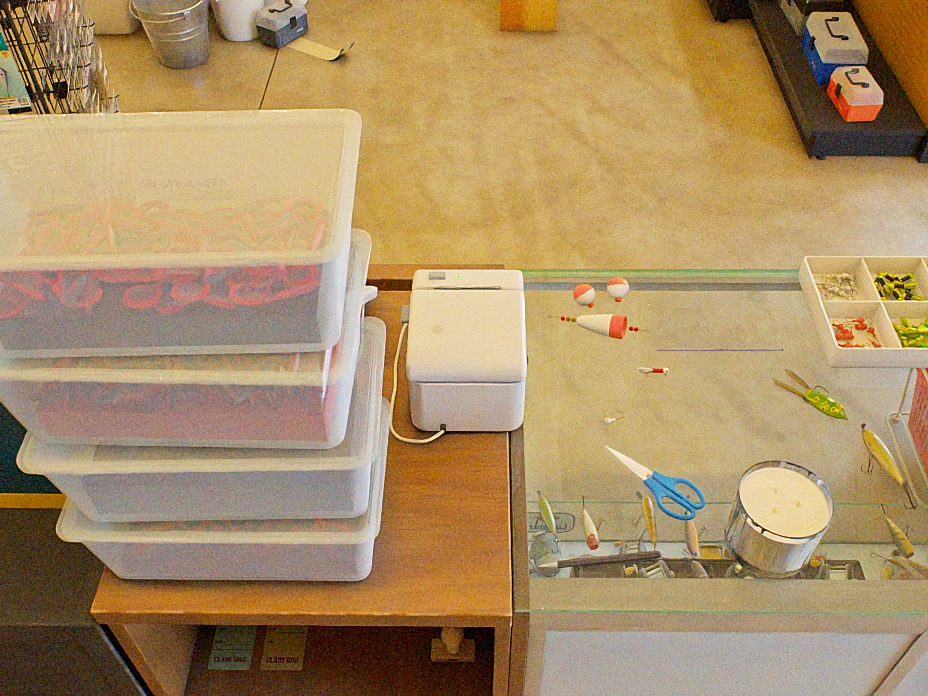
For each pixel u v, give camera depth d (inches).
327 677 49.81
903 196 117.17
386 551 40.91
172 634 47.41
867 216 114.42
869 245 110.55
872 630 40.78
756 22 142.51
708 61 141.25
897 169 121.23
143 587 39.80
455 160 123.70
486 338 42.84
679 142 126.11
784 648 42.52
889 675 44.30
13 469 42.94
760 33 144.47
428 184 120.01
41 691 46.84
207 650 50.95
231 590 39.65
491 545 41.07
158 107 133.73
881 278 52.19
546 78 138.25
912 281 52.05
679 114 130.99
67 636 41.88
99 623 41.30
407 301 52.18
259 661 50.48
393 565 40.42
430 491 43.12
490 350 42.39
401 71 140.12
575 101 133.68
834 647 42.37
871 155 122.66
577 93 135.20
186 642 49.66
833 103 123.92
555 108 132.43
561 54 143.22
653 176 120.72
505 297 44.42
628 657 43.48
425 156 124.43
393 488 43.26
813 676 44.78
